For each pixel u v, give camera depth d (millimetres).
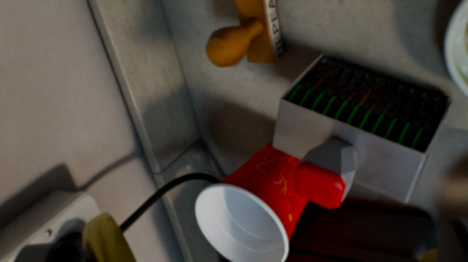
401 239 386
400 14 343
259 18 380
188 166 491
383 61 366
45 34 372
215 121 488
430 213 411
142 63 432
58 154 386
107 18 398
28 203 366
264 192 359
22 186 362
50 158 380
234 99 461
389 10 346
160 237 487
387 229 400
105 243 70
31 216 354
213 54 348
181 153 481
